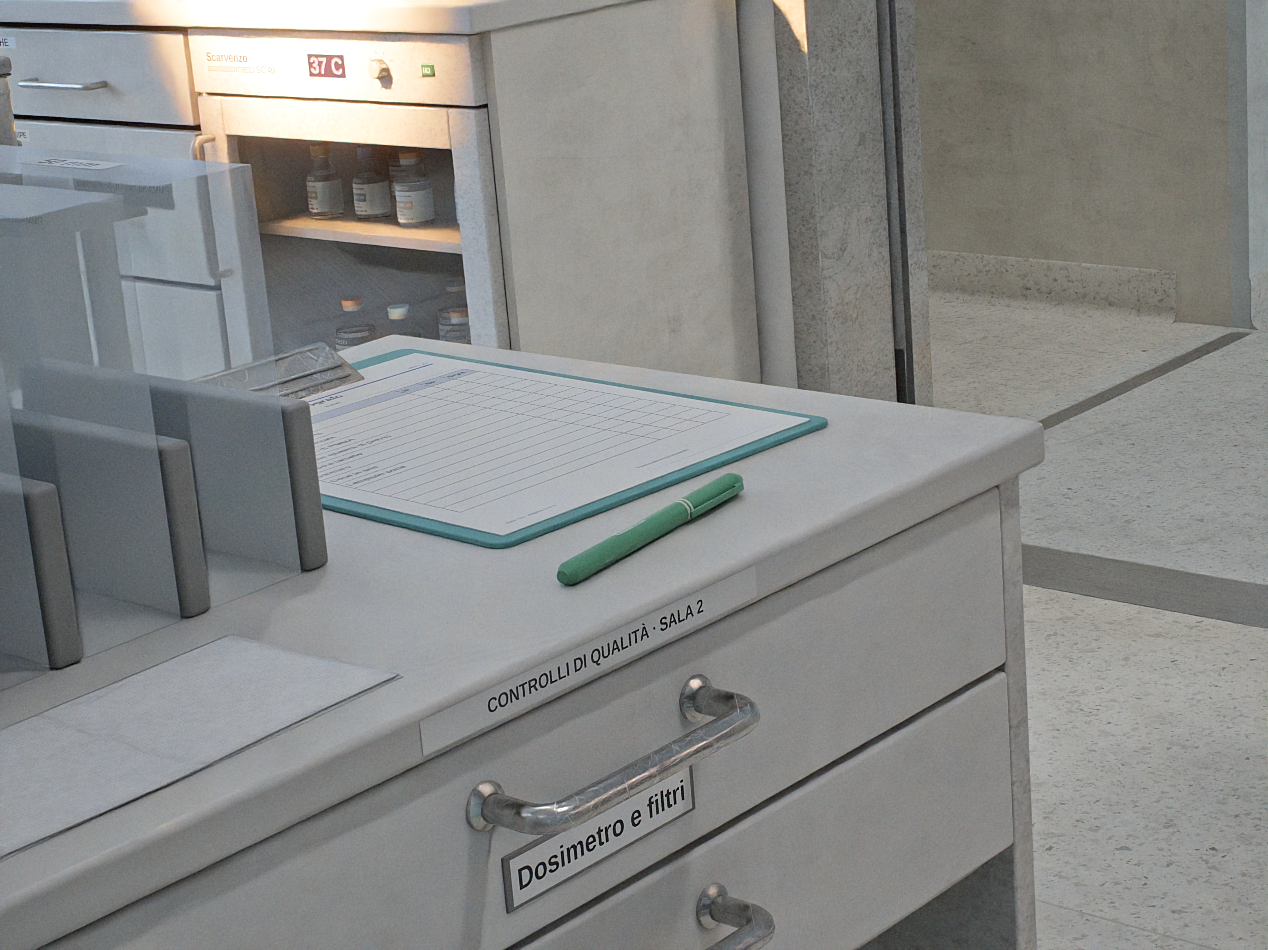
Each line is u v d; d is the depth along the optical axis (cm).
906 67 385.8
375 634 104.0
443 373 143.2
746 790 112.8
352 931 95.5
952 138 535.3
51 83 391.2
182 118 378.8
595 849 105.3
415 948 98.2
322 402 139.2
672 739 108.4
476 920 100.6
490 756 100.0
